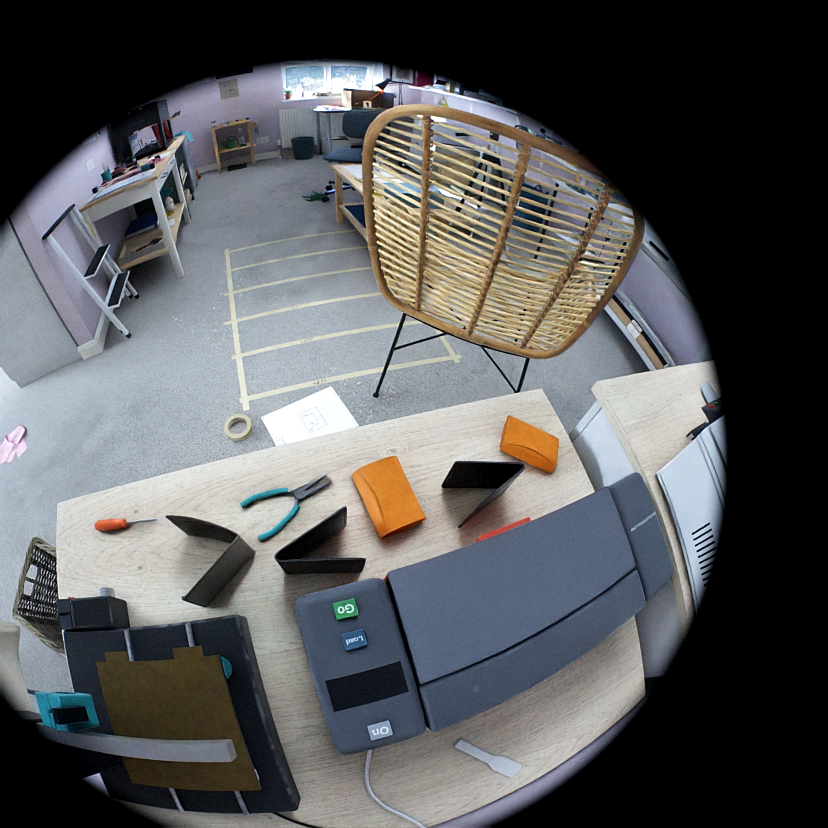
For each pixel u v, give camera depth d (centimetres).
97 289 160.9
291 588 50.2
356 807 33.1
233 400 142.9
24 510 122.5
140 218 199.0
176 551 52.9
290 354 153.1
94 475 129.6
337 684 31.1
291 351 153.9
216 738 32.0
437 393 141.4
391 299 103.3
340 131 298.4
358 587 35.9
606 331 164.6
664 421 47.4
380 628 33.7
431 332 157.8
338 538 53.5
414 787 34.4
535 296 73.5
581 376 146.3
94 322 157.6
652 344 130.0
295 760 37.7
